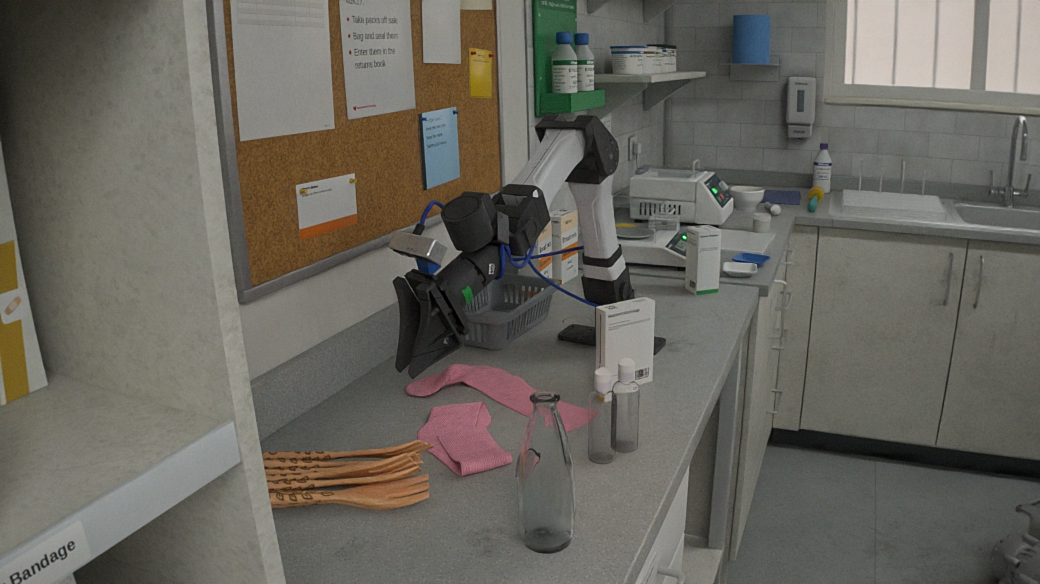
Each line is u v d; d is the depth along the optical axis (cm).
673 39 307.1
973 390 239.5
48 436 45.4
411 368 94.7
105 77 44.1
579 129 113.8
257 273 104.1
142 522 40.7
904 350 246.4
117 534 39.0
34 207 51.2
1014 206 261.8
